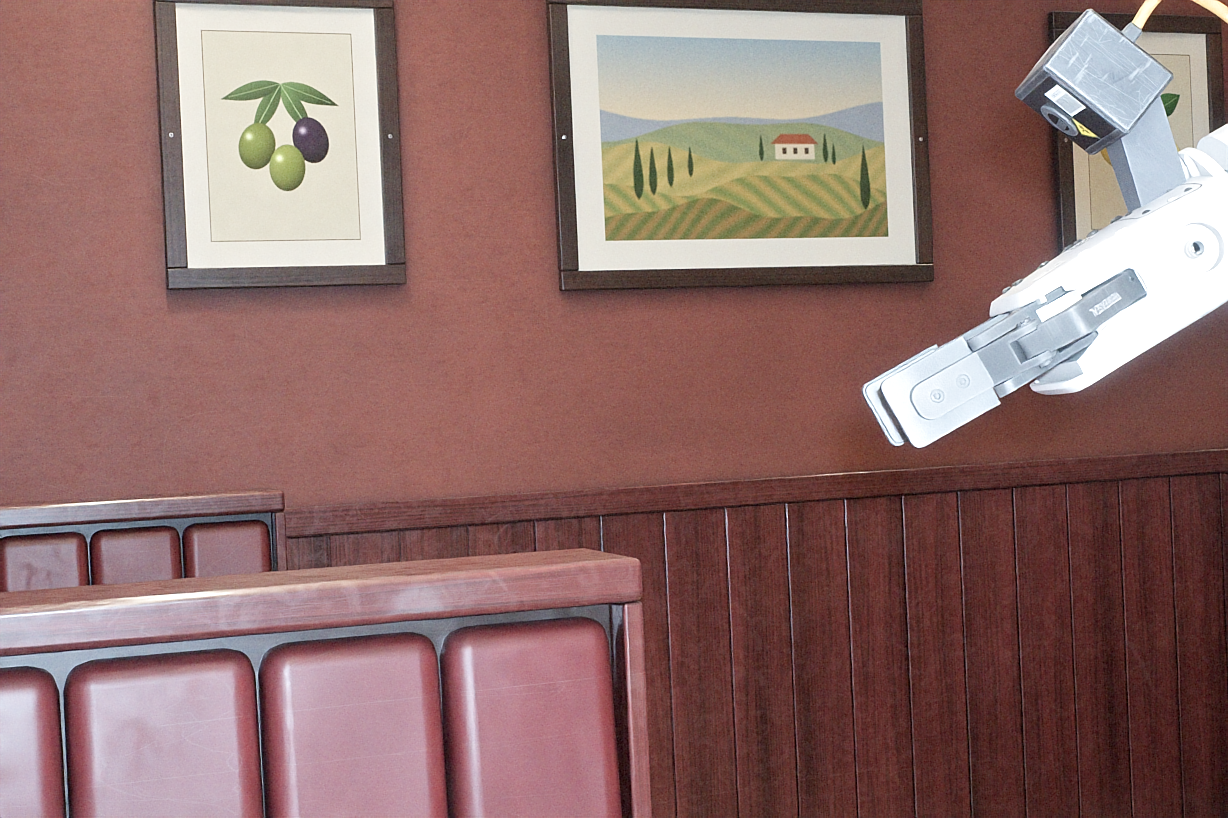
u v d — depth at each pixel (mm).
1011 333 742
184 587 1580
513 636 1642
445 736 1637
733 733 3880
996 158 4114
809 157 3939
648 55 3812
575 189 3745
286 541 3365
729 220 3874
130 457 3463
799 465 3942
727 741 3874
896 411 764
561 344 3758
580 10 3761
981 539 4088
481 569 1624
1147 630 4238
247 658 1572
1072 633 4171
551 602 1638
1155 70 768
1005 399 4119
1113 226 779
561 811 1638
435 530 3658
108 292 3450
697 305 3863
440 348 3671
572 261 3741
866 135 3986
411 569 1653
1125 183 802
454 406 3680
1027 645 4128
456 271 3683
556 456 3754
